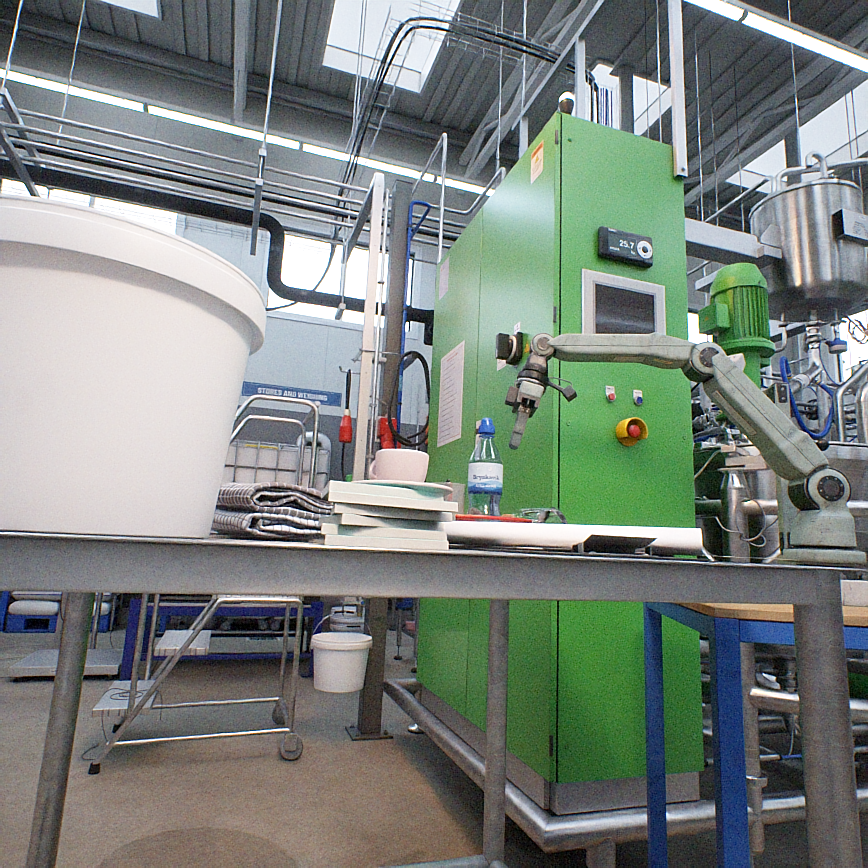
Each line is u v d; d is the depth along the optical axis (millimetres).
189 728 2942
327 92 7564
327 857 1808
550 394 1791
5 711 3075
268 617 6591
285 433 7027
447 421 2650
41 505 464
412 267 7981
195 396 551
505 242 2240
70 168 3517
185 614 3962
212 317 564
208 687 3744
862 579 1139
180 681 3862
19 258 472
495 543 811
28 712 3076
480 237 2499
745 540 1847
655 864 1355
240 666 4386
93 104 6938
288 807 2131
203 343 556
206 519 592
